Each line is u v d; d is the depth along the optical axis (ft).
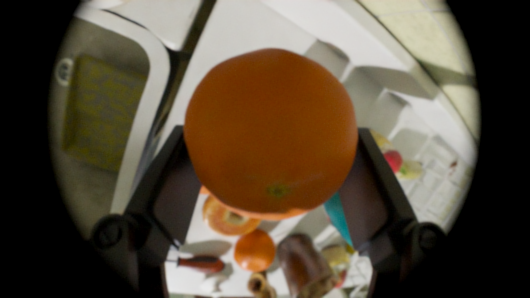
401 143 1.075
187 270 0.933
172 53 1.056
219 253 0.950
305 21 0.616
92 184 1.398
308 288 0.933
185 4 0.570
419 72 0.590
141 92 1.430
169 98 3.280
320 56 0.754
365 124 0.938
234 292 1.110
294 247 0.966
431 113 0.846
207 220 0.744
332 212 0.552
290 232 1.043
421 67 0.589
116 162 1.561
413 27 0.440
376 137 0.860
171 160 0.204
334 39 0.645
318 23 0.583
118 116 1.467
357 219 0.208
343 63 0.793
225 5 0.603
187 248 0.882
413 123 1.053
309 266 0.848
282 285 1.227
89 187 1.356
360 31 0.496
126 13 0.528
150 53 0.586
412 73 0.582
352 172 0.230
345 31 0.543
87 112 1.390
